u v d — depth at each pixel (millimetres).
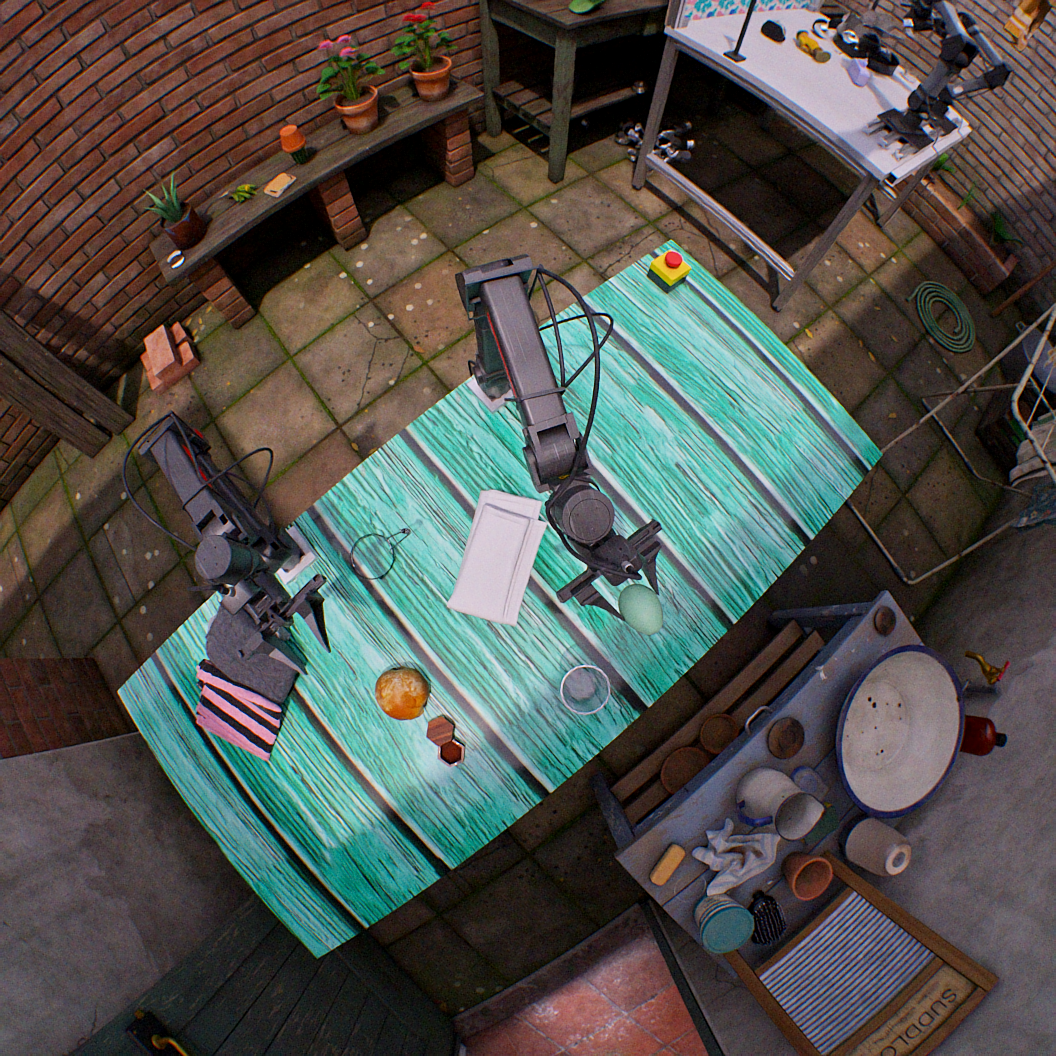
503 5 1297
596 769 1544
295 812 849
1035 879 491
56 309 1284
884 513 1727
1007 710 929
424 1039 1129
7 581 1602
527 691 906
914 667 945
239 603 571
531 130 2073
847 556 1691
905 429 1799
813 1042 533
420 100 1534
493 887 1458
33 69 521
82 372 1593
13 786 730
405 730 887
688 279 1083
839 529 1710
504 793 869
